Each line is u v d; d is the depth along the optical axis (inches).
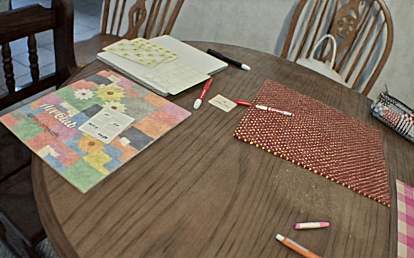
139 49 33.12
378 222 20.72
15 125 20.00
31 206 27.38
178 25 69.14
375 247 18.62
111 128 22.30
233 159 23.00
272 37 60.74
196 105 26.96
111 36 65.63
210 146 23.59
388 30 45.48
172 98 27.69
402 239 19.62
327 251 17.76
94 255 14.44
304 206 20.64
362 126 32.30
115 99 25.33
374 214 21.36
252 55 40.84
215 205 19.10
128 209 17.33
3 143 32.63
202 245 16.53
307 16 55.50
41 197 16.56
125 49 32.36
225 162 22.53
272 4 57.60
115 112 23.90
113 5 74.54
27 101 69.49
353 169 25.24
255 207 19.66
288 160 24.41
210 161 22.26
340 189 22.93
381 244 18.93
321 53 53.96
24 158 31.86
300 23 56.78
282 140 26.16
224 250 16.56
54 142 19.77
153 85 27.88
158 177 19.89
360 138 29.98
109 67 29.67
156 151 21.79
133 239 15.82
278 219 19.22
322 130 29.23
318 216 20.12
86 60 55.00
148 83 27.96
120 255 14.85
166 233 16.65
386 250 18.53
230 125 26.42
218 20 64.35
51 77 39.02
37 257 35.63
